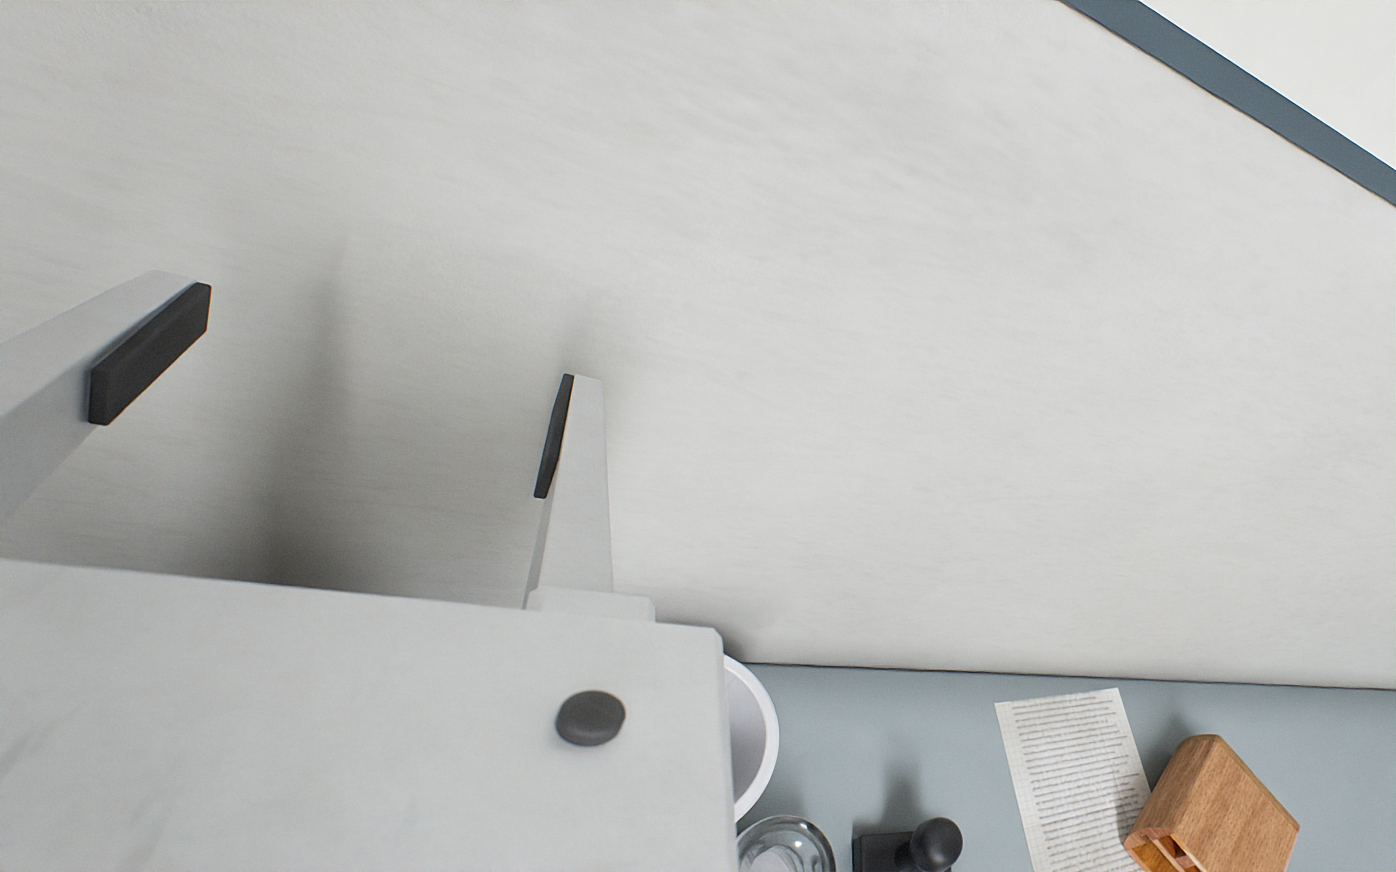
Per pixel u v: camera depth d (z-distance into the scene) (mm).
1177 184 251
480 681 76
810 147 217
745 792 383
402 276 228
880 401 314
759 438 320
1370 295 313
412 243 220
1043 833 556
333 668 70
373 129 193
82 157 186
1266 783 705
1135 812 609
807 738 501
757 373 289
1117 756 629
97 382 107
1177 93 224
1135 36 206
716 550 387
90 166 188
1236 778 609
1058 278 276
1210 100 227
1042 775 582
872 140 219
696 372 282
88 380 107
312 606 74
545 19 179
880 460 348
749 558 400
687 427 307
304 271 221
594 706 78
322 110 187
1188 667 692
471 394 272
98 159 187
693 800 77
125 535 300
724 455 326
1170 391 344
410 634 76
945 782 537
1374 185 263
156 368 120
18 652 60
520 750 72
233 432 267
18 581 64
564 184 214
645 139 207
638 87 196
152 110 180
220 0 165
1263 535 487
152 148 187
